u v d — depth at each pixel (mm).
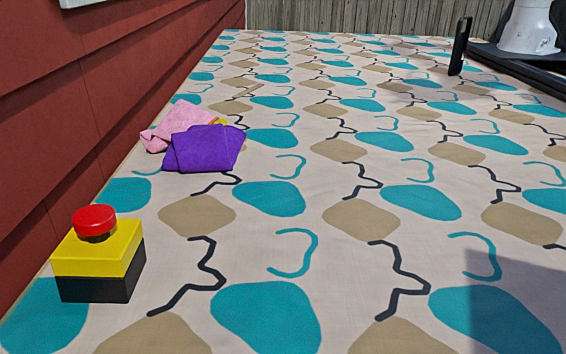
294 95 1047
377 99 1040
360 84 1164
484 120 923
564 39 4917
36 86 585
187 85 1101
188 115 713
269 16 4795
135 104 1013
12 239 537
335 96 1051
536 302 421
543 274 460
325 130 836
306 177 651
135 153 712
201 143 651
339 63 1400
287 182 635
